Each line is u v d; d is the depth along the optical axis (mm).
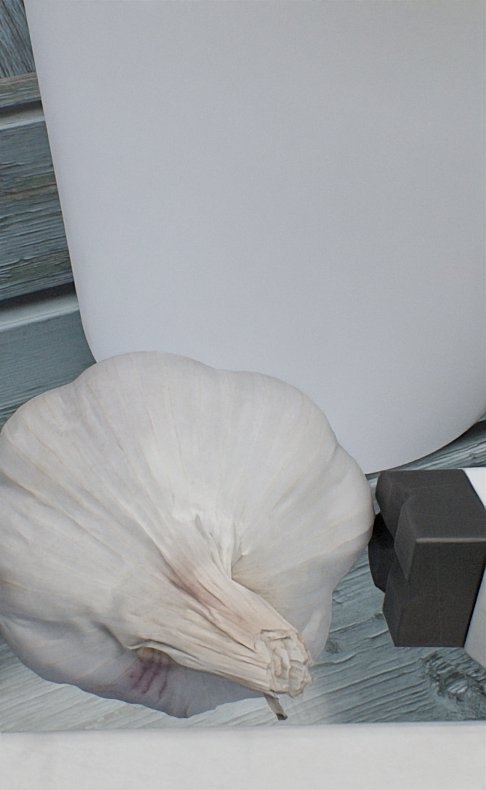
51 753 53
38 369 391
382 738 55
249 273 237
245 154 197
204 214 223
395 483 98
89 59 206
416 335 255
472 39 157
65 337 402
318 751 54
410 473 100
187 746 54
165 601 83
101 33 194
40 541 90
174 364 97
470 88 168
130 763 53
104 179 243
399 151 185
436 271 225
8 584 92
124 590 85
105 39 195
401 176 191
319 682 324
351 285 231
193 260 244
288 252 224
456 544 89
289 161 194
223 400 95
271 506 89
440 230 209
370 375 277
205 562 83
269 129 188
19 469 94
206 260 241
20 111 484
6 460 96
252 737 55
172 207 229
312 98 176
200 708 98
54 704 313
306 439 94
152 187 227
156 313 283
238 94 183
